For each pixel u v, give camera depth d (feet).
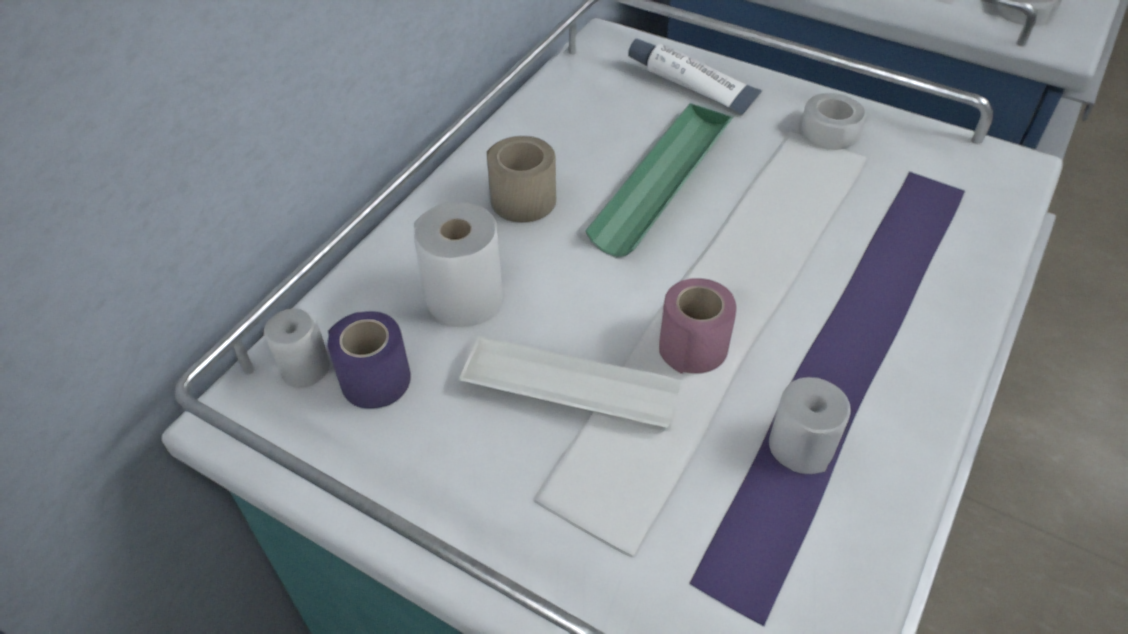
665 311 2.063
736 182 2.601
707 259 2.389
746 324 2.239
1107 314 6.319
